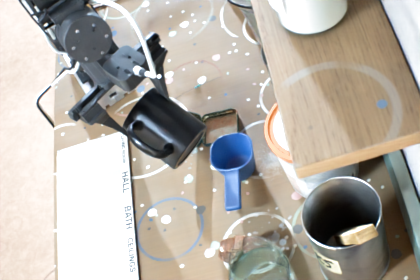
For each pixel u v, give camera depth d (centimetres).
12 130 248.6
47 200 224.4
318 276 93.8
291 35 68.9
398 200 94.6
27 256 213.8
